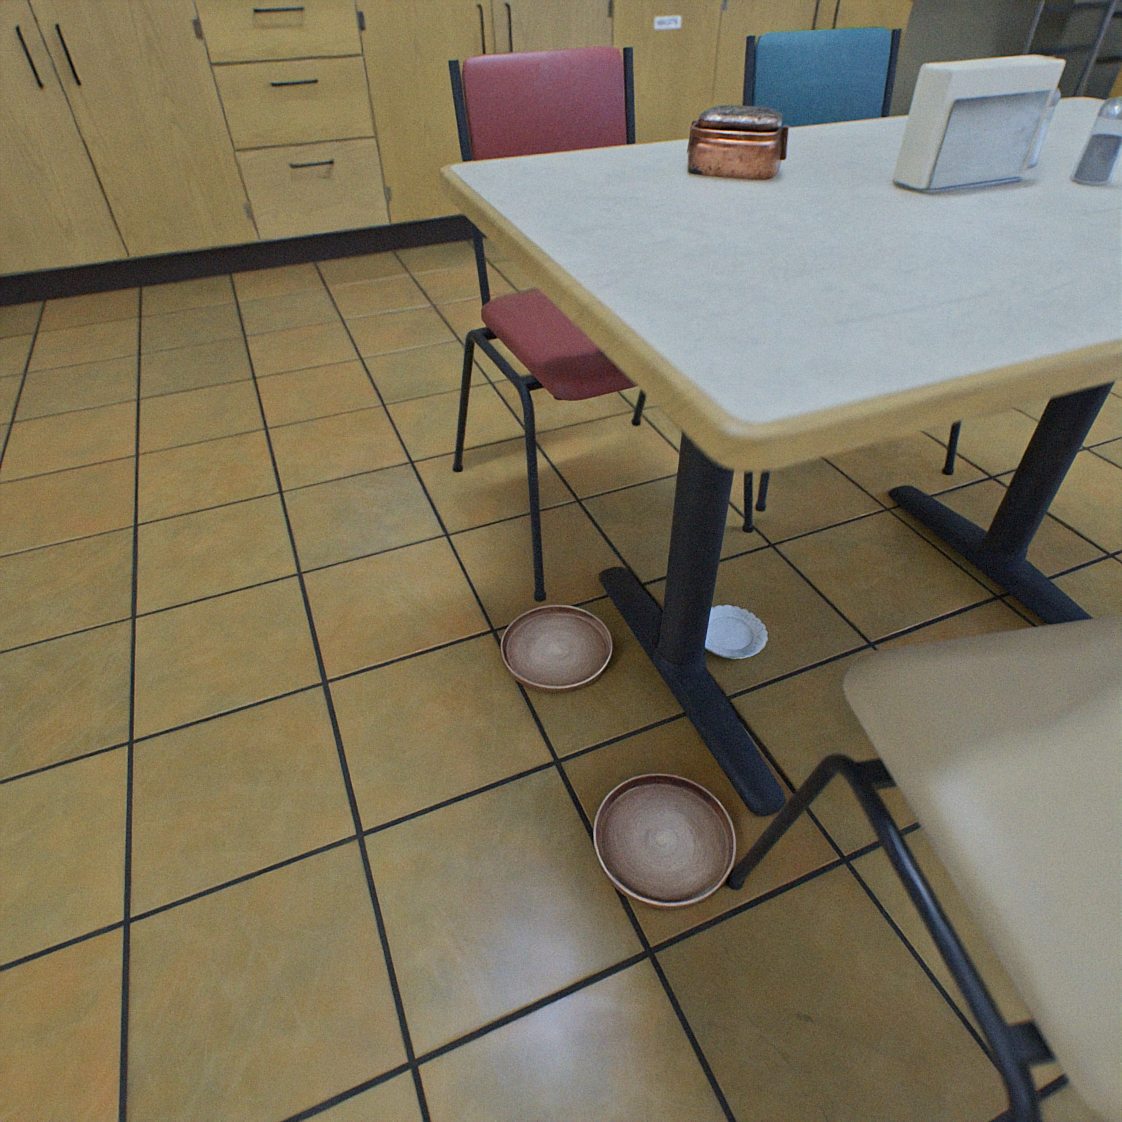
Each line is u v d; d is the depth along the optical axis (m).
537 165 0.980
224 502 1.683
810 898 0.995
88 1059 0.861
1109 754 0.644
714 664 1.307
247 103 2.409
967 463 1.779
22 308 2.540
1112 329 0.581
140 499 1.694
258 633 1.373
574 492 1.705
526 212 0.824
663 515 1.634
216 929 0.970
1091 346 0.560
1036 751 0.645
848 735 1.192
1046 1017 0.500
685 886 1.000
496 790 1.122
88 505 1.678
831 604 1.422
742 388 0.513
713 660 1.314
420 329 2.385
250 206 2.590
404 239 2.937
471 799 1.111
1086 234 0.753
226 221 2.588
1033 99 0.842
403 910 0.987
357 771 1.149
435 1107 0.823
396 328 2.392
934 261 0.698
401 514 1.644
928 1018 0.886
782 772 1.144
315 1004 0.902
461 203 0.914
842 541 1.562
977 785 0.617
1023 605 1.413
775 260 0.703
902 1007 0.895
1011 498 1.361
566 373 1.186
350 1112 0.820
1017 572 1.415
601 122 1.385
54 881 1.021
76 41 2.162
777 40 1.479
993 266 0.687
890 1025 0.881
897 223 0.785
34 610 1.423
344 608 1.421
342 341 2.321
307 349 2.280
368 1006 0.900
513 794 1.117
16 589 1.469
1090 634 0.747
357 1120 0.815
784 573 1.487
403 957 0.942
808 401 0.499
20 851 1.054
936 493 1.692
